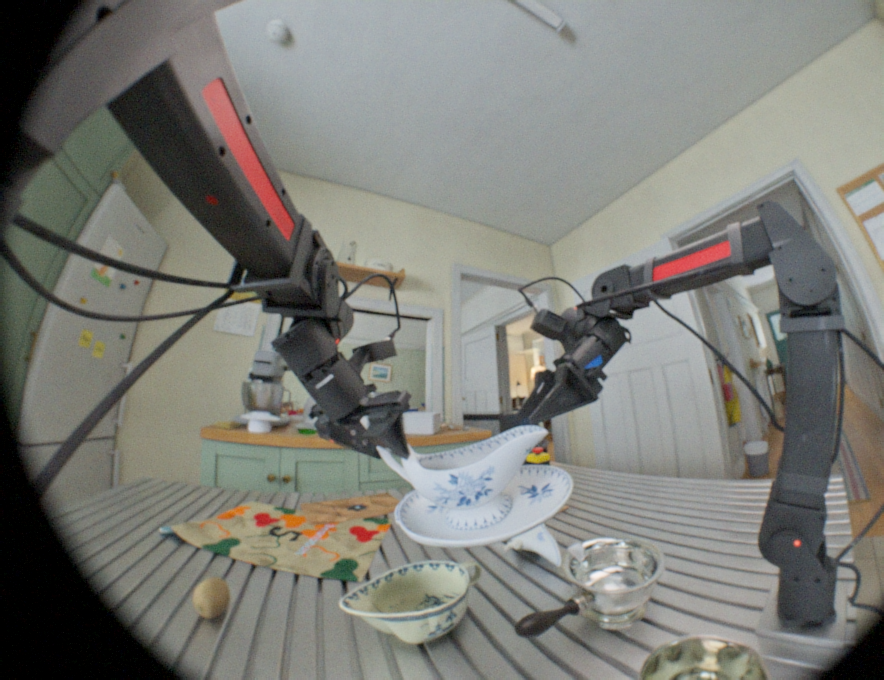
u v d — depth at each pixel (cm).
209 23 5.4
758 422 237.7
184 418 83.3
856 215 73.3
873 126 59.7
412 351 524.2
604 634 15.5
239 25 69.0
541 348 711.4
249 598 15.0
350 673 9.8
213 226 12.1
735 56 96.7
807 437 14.3
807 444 14.2
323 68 104.3
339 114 132.4
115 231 58.8
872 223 66.3
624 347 184.1
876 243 64.8
